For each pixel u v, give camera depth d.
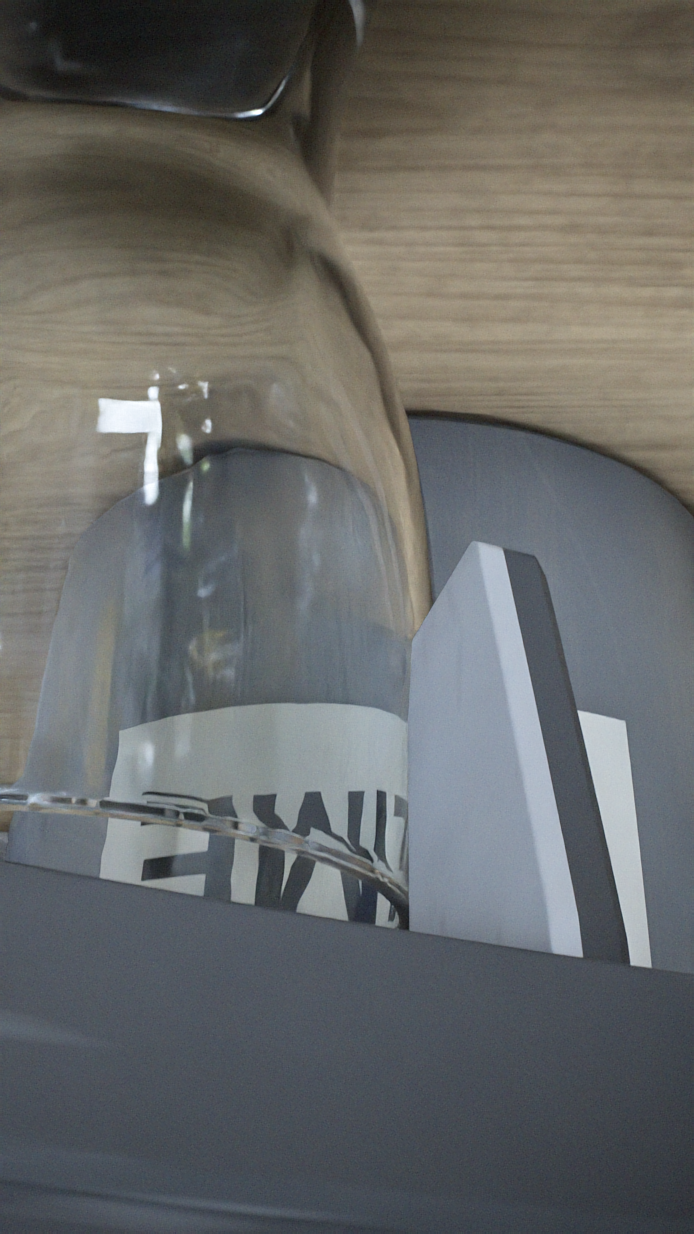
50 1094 0.120
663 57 0.299
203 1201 0.120
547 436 0.412
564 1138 0.130
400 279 0.364
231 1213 0.121
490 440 0.405
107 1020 0.125
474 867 0.176
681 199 0.334
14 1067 0.121
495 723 0.179
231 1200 0.121
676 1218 0.128
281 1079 0.126
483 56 0.303
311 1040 0.129
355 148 0.328
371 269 0.362
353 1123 0.126
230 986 0.130
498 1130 0.129
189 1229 0.120
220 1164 0.121
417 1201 0.123
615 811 0.366
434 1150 0.126
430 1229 0.124
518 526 0.395
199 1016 0.128
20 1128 0.118
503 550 0.194
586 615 0.389
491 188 0.336
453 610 0.197
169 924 0.132
